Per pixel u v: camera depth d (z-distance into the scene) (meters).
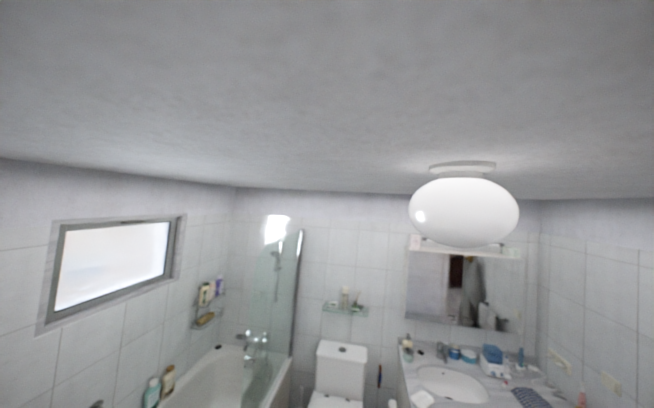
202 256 1.689
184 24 0.117
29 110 0.261
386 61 0.139
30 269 0.820
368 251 1.803
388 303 1.750
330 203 1.882
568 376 1.307
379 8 0.101
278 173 0.782
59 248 0.924
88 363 1.021
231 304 1.969
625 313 1.051
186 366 1.616
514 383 1.377
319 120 0.246
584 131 0.239
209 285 1.716
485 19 0.104
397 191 1.488
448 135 0.275
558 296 1.415
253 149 0.412
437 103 0.191
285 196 1.954
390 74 0.152
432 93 0.175
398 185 1.022
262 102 0.207
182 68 0.158
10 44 0.140
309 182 1.107
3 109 0.262
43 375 0.877
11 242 0.771
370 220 1.817
